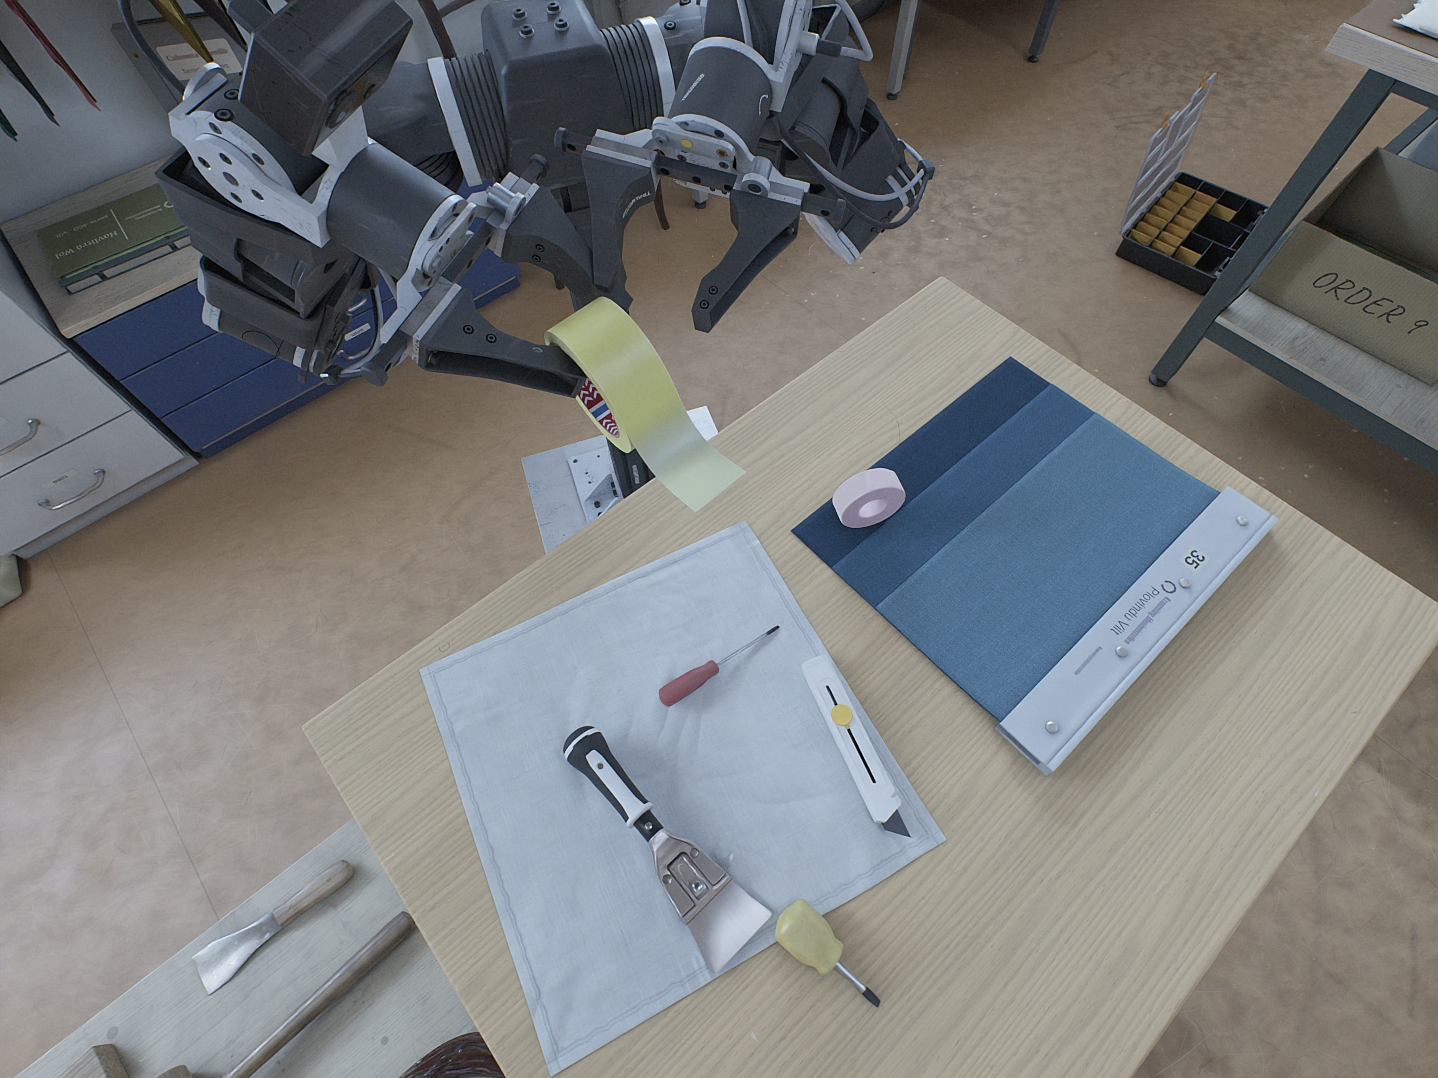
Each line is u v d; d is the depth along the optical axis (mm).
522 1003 554
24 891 1419
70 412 1594
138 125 1708
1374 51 1230
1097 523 753
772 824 615
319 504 1859
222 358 1737
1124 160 2522
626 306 420
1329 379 1665
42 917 1396
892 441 814
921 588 719
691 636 700
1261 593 715
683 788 630
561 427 1973
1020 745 640
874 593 718
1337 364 1686
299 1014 824
